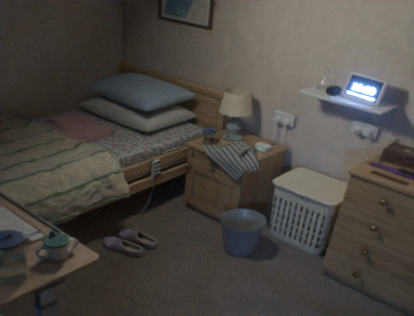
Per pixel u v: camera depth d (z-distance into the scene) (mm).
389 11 2434
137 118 3211
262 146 3030
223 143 3122
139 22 3605
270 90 3093
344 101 2582
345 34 2628
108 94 3312
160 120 3230
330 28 2669
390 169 2402
